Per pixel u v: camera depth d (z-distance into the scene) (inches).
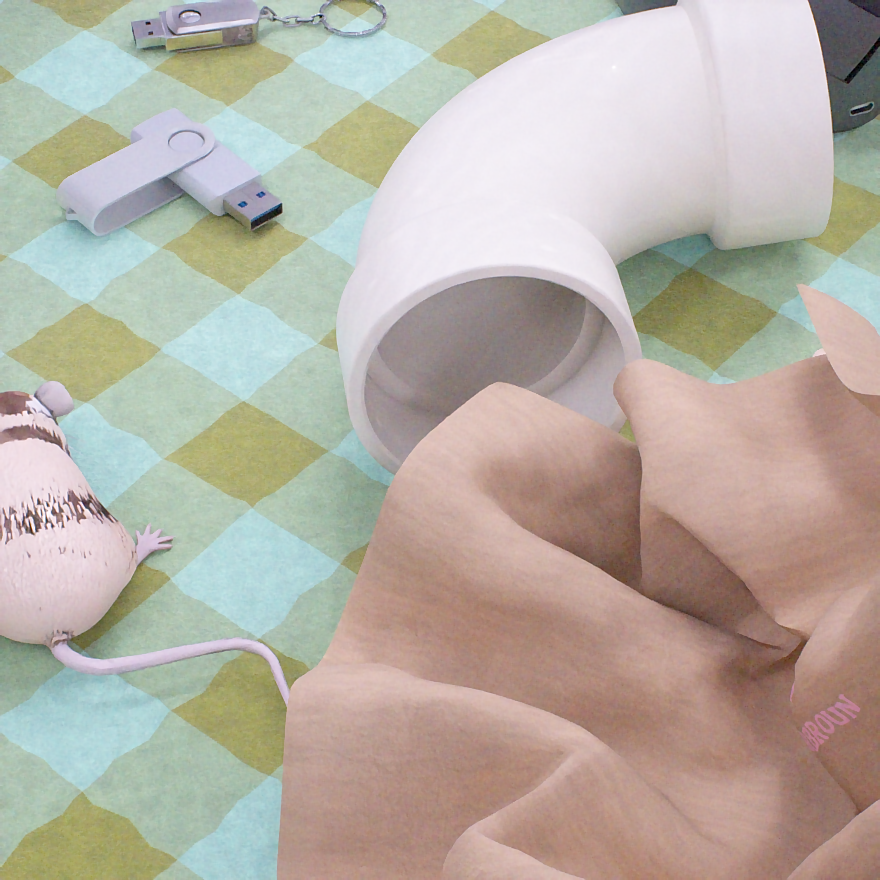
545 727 21.84
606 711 23.12
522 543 22.90
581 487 23.70
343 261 28.37
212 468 26.04
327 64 30.94
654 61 26.73
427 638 23.46
